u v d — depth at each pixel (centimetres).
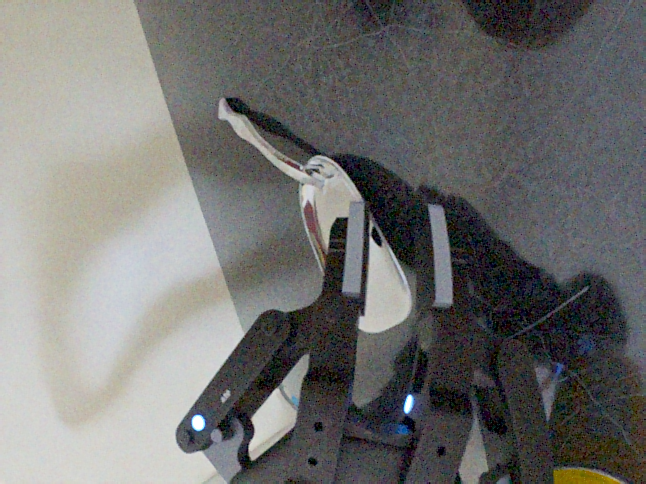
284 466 6.0
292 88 6.9
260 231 18.7
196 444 7.3
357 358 17.0
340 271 6.7
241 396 6.9
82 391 33.7
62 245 20.6
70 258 22.1
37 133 10.6
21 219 15.4
